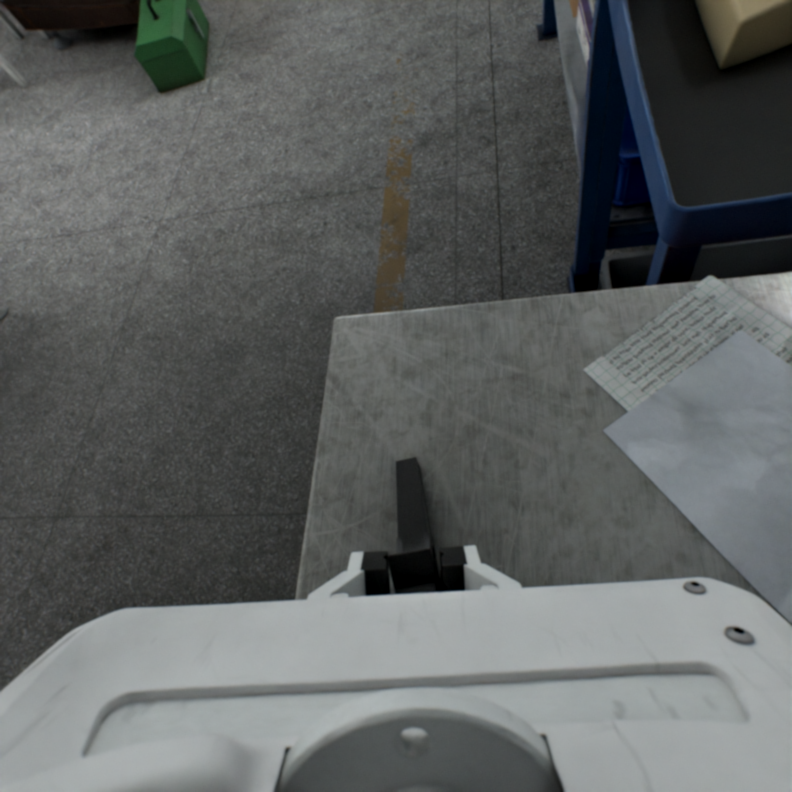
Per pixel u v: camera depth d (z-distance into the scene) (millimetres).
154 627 151
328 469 262
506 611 149
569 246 1352
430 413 264
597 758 101
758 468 217
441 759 99
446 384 270
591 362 257
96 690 128
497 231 1430
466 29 1903
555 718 114
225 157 1865
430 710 98
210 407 1370
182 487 1277
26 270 1817
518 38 1809
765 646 129
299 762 100
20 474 1407
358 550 240
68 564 1248
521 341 272
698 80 444
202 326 1510
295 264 1543
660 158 373
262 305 1497
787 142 394
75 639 144
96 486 1334
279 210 1669
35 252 1854
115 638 147
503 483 239
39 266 1812
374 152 1696
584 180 823
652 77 459
